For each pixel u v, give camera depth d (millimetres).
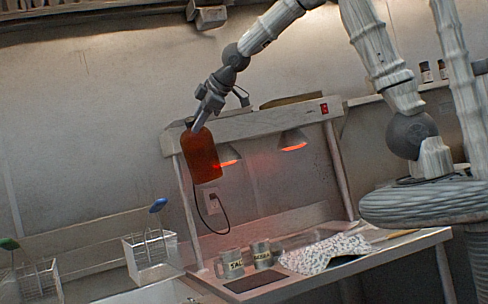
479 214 868
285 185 2299
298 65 2392
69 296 1803
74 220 1963
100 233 1864
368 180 2320
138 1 2012
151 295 1861
